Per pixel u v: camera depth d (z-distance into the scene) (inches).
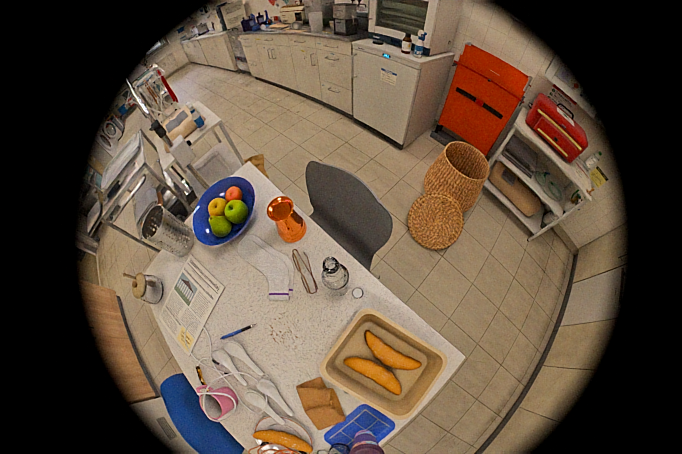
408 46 35.40
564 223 51.15
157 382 38.24
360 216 29.82
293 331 20.79
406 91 45.61
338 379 17.12
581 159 33.21
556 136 28.92
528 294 49.08
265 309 21.60
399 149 68.03
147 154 77.20
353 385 17.47
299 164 65.88
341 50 46.70
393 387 17.24
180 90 107.94
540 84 30.13
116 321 37.95
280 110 78.52
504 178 51.65
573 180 29.88
